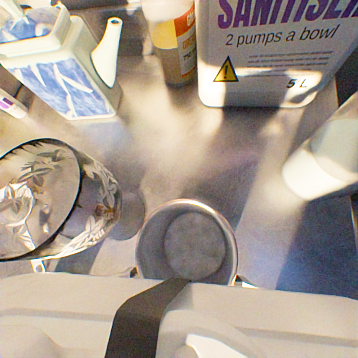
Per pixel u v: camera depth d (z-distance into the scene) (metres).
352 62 0.318
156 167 0.269
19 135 0.350
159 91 0.322
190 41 0.253
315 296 0.086
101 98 0.280
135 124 0.306
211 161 0.255
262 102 0.255
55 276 0.094
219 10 0.163
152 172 0.267
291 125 0.251
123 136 0.302
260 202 0.223
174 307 0.068
